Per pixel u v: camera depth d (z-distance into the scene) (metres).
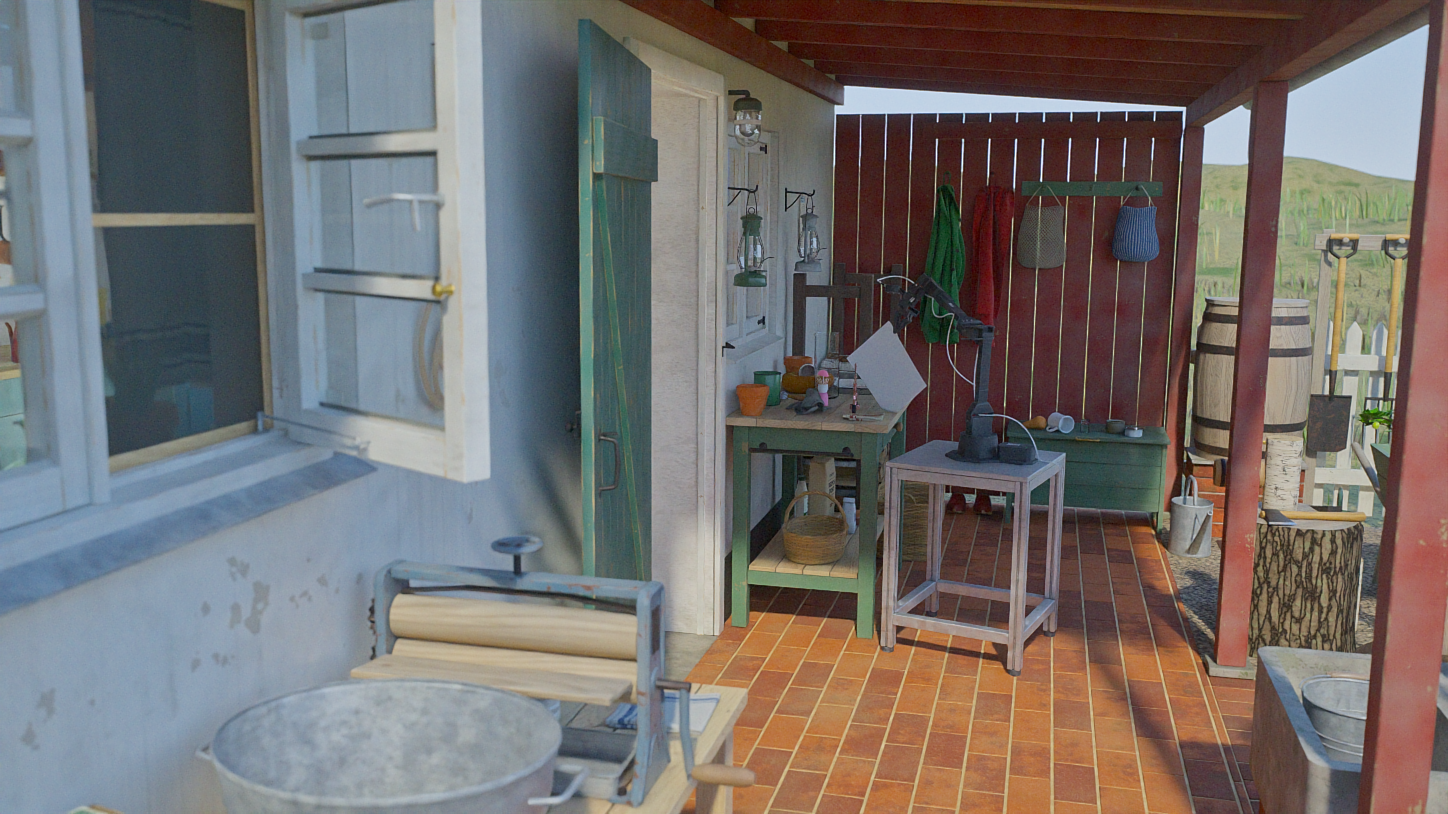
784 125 5.250
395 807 1.458
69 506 1.555
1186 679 4.097
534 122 2.736
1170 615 4.742
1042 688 4.008
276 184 2.016
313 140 1.900
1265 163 3.881
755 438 4.460
